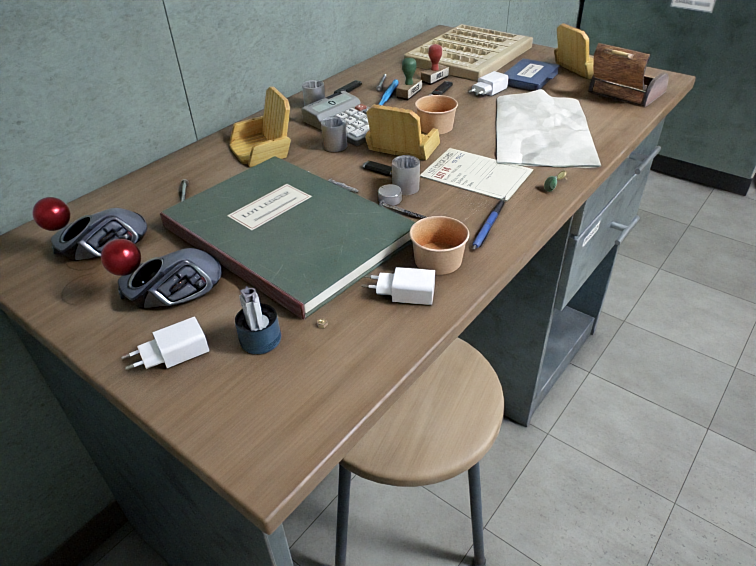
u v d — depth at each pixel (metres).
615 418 1.479
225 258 0.765
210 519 0.738
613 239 1.329
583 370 1.600
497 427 0.925
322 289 0.706
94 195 0.932
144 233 0.830
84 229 0.790
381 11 1.332
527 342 1.306
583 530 1.264
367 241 0.776
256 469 0.551
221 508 0.669
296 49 1.176
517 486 1.347
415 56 1.288
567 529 1.267
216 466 0.555
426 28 1.490
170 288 0.714
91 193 0.937
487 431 0.916
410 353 0.655
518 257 0.779
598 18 2.150
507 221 0.842
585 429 1.457
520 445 1.429
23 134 0.836
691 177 2.300
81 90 0.876
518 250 0.790
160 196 0.924
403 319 0.697
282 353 0.662
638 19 2.070
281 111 0.978
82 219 0.825
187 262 0.722
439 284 0.742
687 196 2.228
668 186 2.285
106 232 0.838
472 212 0.862
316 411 0.599
